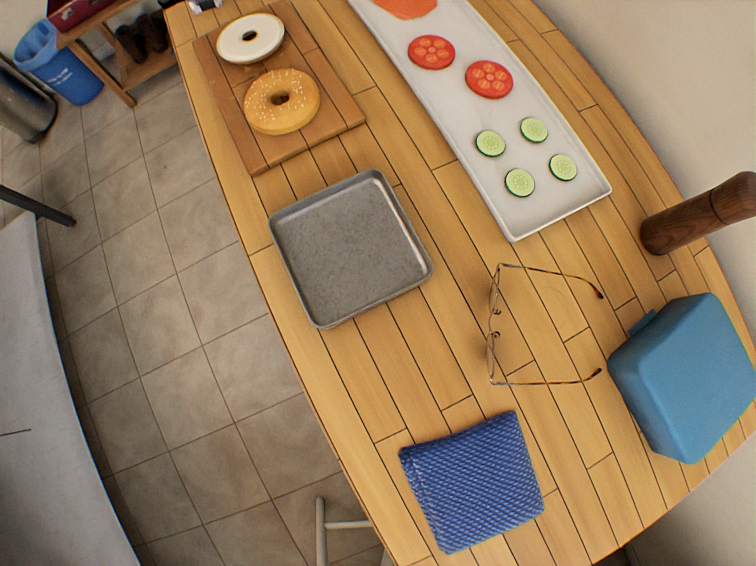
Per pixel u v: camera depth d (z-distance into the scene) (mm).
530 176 410
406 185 419
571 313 388
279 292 399
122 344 1291
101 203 1408
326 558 853
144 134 1467
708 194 289
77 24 989
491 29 448
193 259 1347
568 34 480
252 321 1299
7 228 1156
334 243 405
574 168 411
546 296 392
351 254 402
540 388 374
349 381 380
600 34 425
